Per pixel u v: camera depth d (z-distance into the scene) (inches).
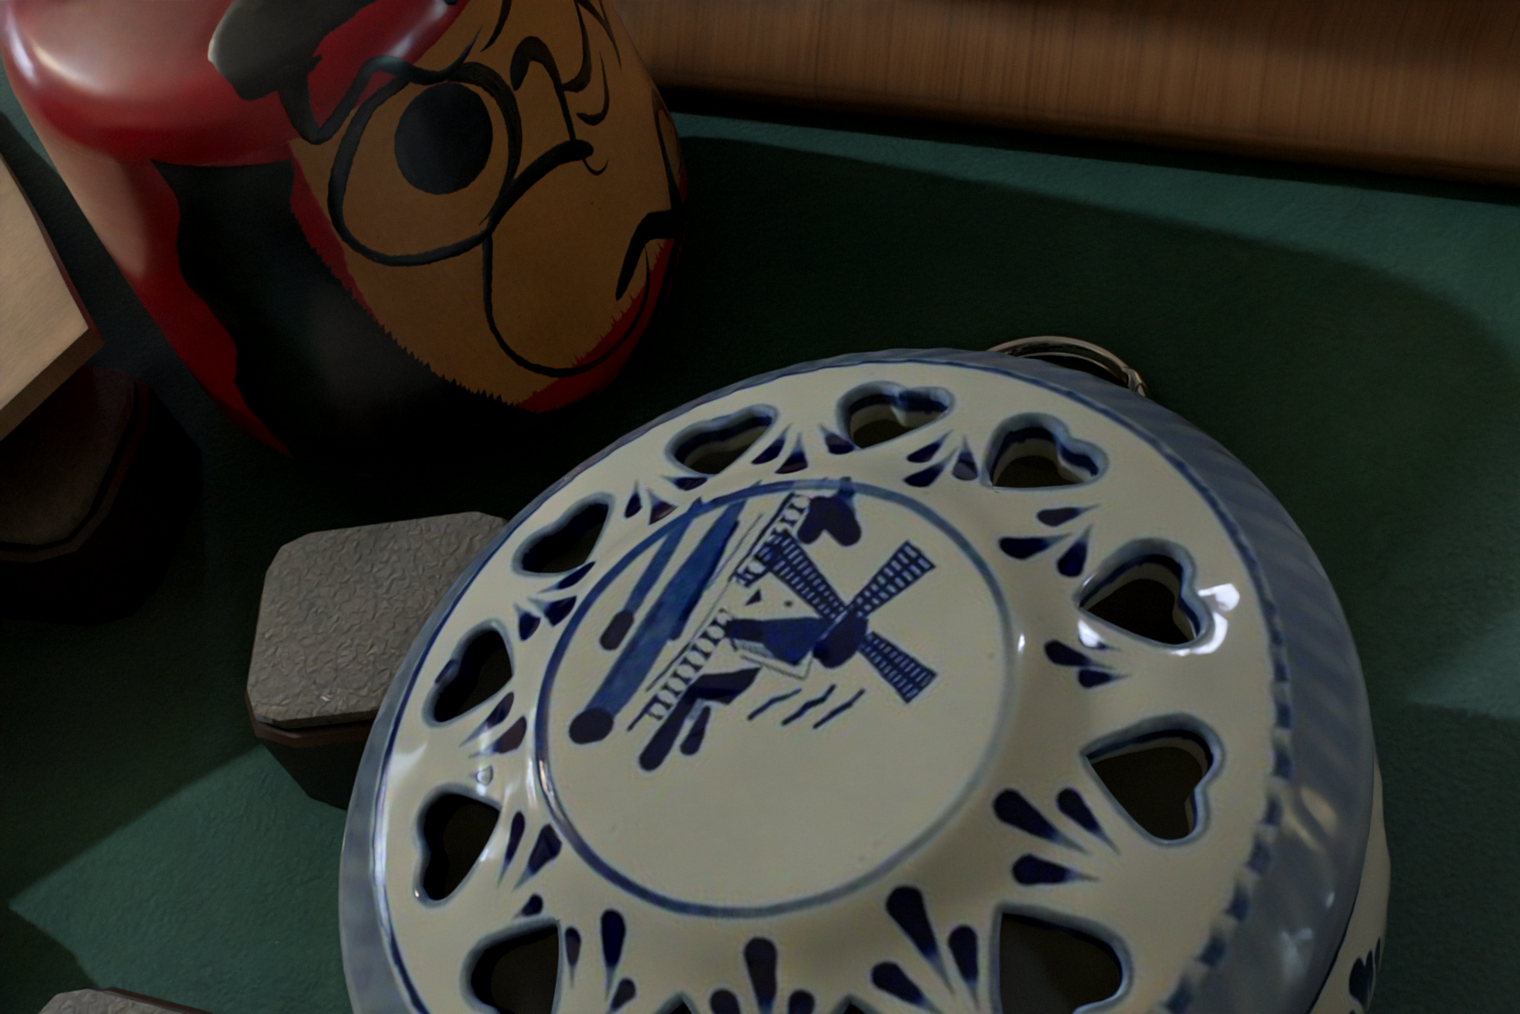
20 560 17.23
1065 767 11.84
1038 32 17.19
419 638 13.87
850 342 17.18
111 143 14.98
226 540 17.80
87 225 19.65
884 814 11.78
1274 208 16.78
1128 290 16.78
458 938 12.52
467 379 16.23
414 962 12.66
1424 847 14.42
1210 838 11.73
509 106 15.36
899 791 11.81
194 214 15.17
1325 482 15.71
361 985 12.98
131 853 16.76
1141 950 11.56
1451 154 16.19
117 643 17.62
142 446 17.49
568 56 15.71
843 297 17.38
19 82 15.38
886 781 11.86
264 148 14.79
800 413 13.44
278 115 14.70
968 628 12.13
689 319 17.64
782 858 11.81
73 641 17.74
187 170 14.91
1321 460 15.79
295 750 15.94
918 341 17.03
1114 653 12.12
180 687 17.30
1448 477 15.50
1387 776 14.69
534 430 16.79
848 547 12.53
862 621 12.30
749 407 13.66
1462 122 16.14
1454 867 14.32
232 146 14.78
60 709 17.48
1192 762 14.46
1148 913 11.61
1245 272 16.60
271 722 15.91
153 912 16.49
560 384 16.56
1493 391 15.70
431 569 16.08
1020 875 11.67
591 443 17.36
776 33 17.95
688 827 12.01
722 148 18.30
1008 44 17.28
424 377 16.13
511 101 15.36
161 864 16.65
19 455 17.47
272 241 15.26
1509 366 15.75
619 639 12.63
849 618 12.33
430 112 15.01
